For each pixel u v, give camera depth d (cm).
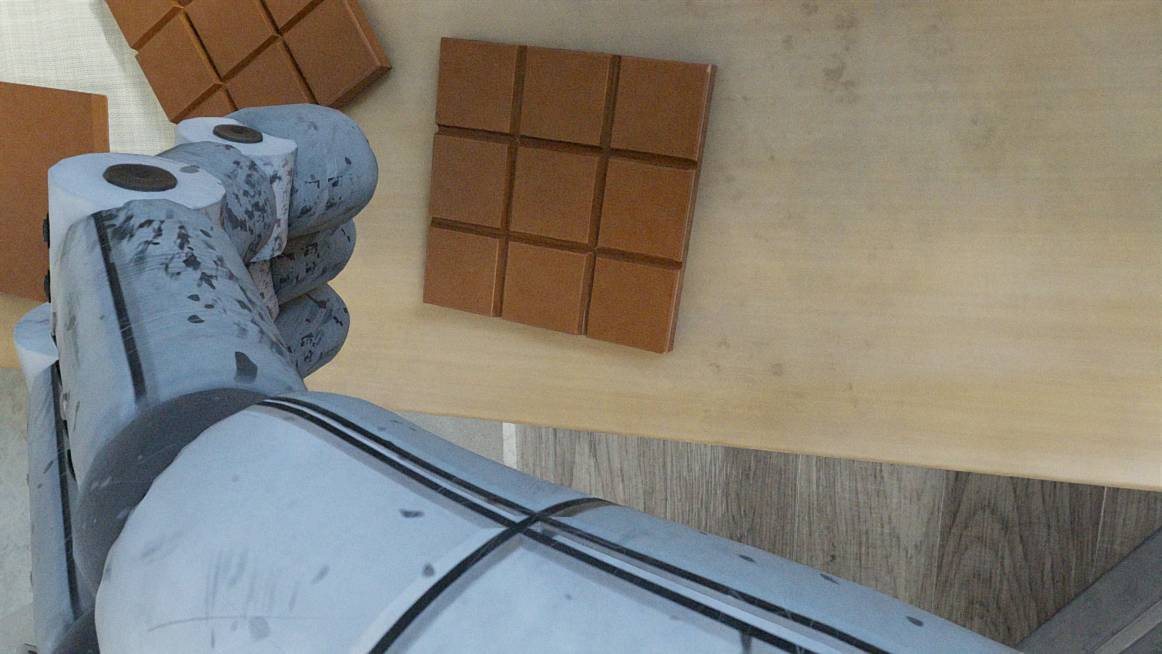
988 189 22.5
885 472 112.8
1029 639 105.5
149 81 30.0
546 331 28.0
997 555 110.1
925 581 114.2
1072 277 22.3
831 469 115.3
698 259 25.7
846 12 22.7
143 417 5.4
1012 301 22.9
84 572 5.1
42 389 9.3
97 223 7.5
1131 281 21.8
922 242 23.4
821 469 115.7
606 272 26.0
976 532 110.4
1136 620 89.9
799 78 23.5
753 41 23.7
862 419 25.0
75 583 6.9
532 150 25.9
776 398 25.8
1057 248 22.2
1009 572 110.0
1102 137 21.3
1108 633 93.2
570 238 26.1
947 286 23.4
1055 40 21.2
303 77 28.2
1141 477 22.8
